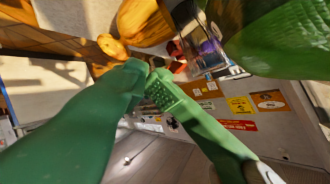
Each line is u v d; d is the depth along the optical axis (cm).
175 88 6.3
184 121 5.7
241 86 143.2
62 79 92.7
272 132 134.2
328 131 71.9
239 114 154.3
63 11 14.3
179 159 193.4
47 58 90.3
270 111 129.9
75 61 106.4
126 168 206.8
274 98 124.3
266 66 6.2
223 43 8.3
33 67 81.7
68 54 102.1
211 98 174.3
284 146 130.1
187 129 5.5
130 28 14.0
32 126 87.8
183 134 245.3
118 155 266.2
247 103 143.7
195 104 6.0
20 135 65.9
